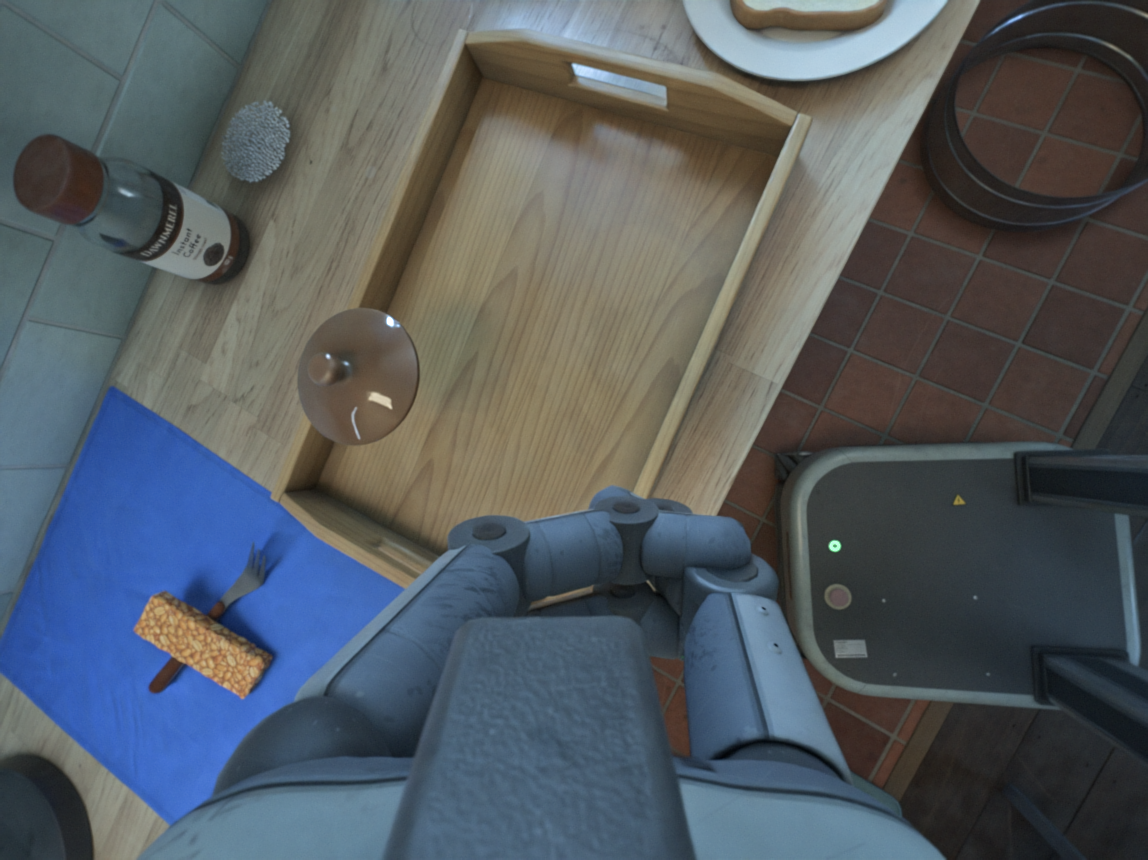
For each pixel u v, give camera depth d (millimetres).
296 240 462
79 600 498
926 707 1108
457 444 403
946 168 1087
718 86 318
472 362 404
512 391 395
